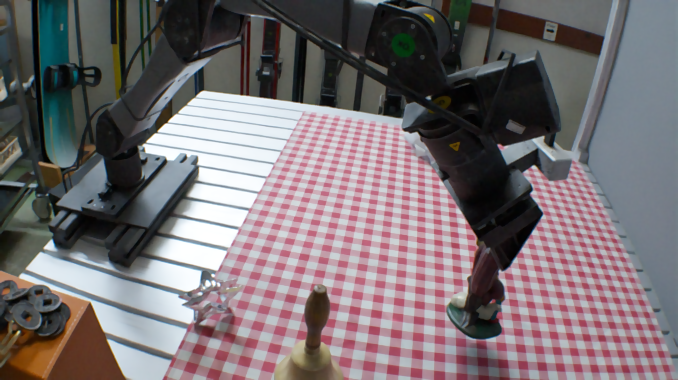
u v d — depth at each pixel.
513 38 1.847
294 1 0.396
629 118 0.850
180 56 0.491
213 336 0.544
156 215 0.668
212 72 2.181
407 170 0.939
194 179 0.843
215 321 0.566
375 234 0.752
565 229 0.805
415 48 0.360
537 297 0.645
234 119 1.075
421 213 0.814
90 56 2.229
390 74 1.833
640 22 0.798
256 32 2.039
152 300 0.582
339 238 0.736
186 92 2.262
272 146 0.977
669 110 0.683
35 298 0.327
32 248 1.759
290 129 1.059
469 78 0.363
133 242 0.631
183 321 0.559
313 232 0.743
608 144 0.948
